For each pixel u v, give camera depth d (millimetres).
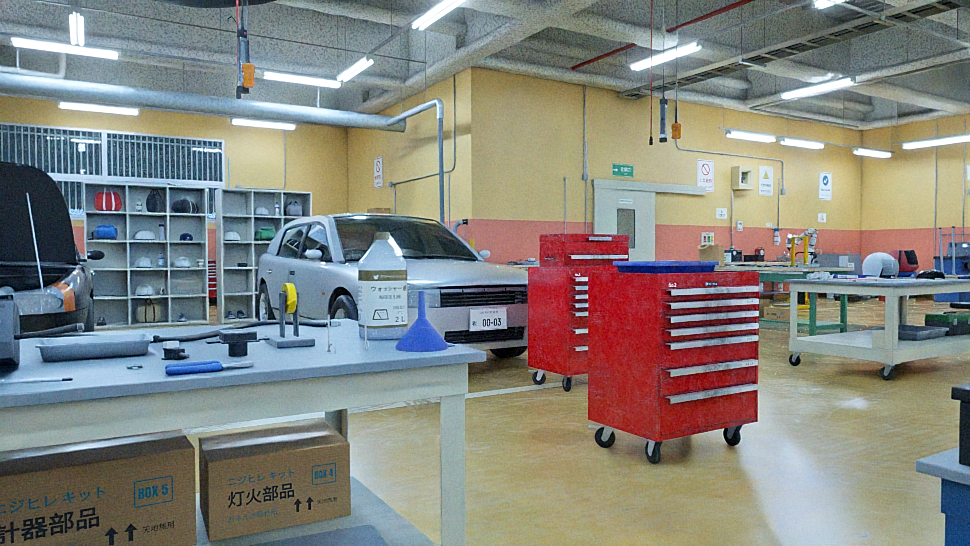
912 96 11951
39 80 8703
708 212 12731
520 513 2421
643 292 2927
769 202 13655
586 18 8077
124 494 1535
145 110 12689
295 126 13294
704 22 9310
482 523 2332
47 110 11892
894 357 4873
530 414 3927
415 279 4925
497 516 2394
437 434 3494
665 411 2897
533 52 10429
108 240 8592
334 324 1975
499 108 10273
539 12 7758
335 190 14628
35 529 1443
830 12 10654
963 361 5817
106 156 12386
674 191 12140
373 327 1648
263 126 13811
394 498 2575
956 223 13659
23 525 1431
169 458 1585
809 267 7222
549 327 4611
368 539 1646
